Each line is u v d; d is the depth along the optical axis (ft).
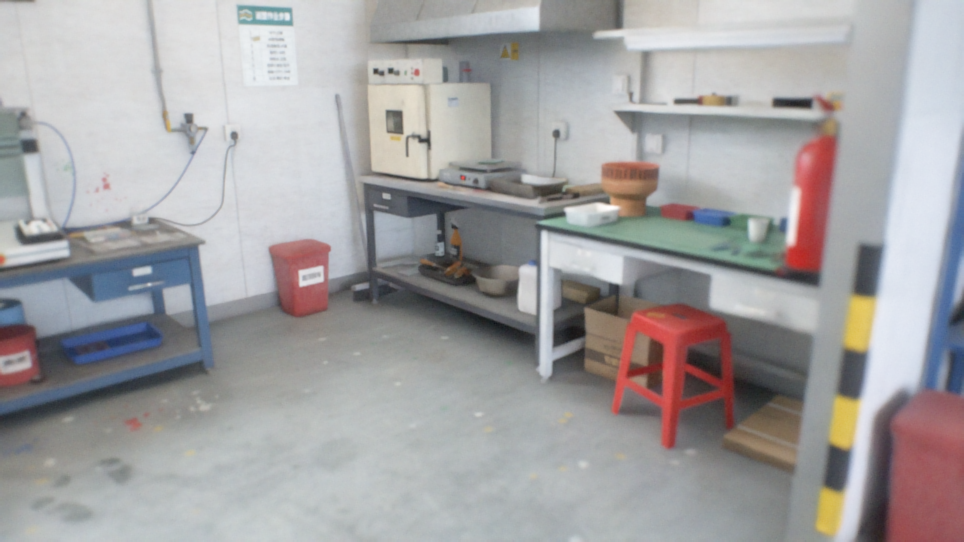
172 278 10.139
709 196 10.214
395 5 12.202
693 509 7.304
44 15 10.354
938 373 7.128
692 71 10.022
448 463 8.255
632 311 10.980
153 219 11.879
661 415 9.354
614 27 10.751
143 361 10.151
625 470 8.058
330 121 14.015
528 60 12.355
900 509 6.251
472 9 10.573
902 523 6.269
